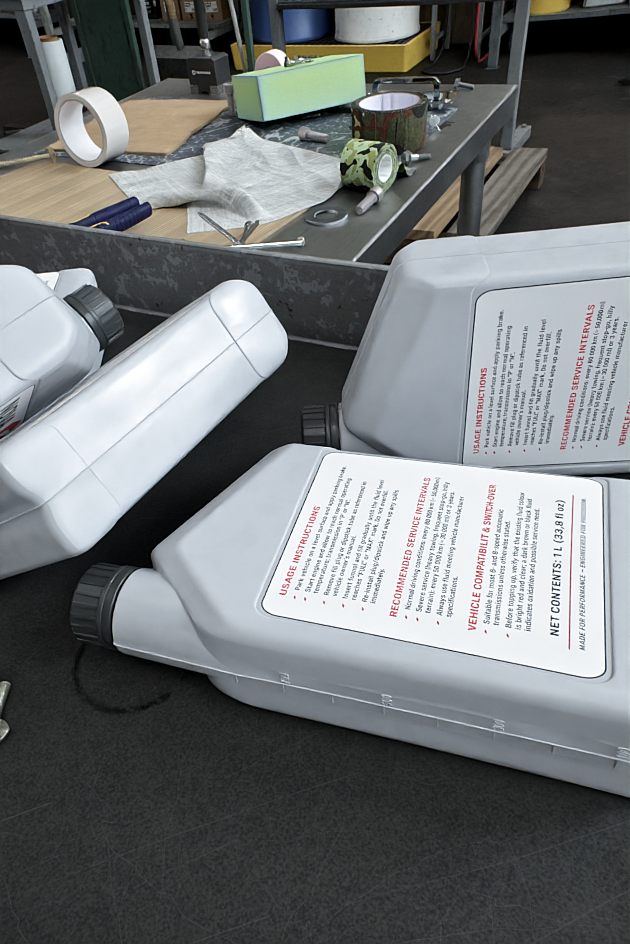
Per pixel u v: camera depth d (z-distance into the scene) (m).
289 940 0.277
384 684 0.302
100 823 0.317
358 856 0.297
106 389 0.361
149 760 0.336
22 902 0.297
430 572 0.327
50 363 0.383
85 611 0.351
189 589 0.337
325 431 0.449
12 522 0.354
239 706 0.353
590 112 3.865
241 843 0.305
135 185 1.023
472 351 0.395
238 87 1.196
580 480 0.364
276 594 0.326
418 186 0.939
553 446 0.436
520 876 0.287
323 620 0.312
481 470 0.377
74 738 0.348
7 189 1.054
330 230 0.860
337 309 0.581
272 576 0.334
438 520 0.352
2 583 0.430
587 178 3.205
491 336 0.389
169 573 0.348
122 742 0.344
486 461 0.444
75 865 0.305
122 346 0.633
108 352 0.627
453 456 0.440
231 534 0.356
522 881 0.286
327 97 1.172
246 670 0.326
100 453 0.352
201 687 0.363
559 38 4.998
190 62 1.365
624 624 0.297
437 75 4.744
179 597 0.339
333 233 0.853
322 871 0.294
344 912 0.282
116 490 0.353
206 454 0.507
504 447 0.437
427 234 2.633
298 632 0.308
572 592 0.312
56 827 0.317
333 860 0.296
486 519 0.350
